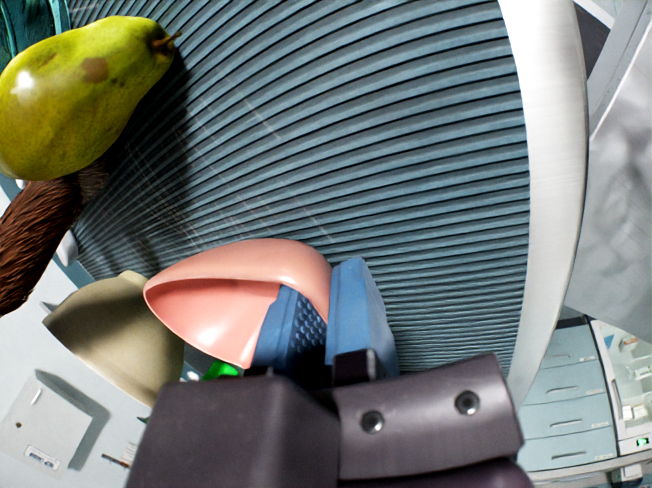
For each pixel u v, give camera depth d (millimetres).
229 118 100
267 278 80
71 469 724
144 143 120
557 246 98
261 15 69
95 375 1090
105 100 64
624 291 213
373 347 67
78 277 1120
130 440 1135
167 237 172
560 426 772
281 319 86
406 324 159
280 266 82
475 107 73
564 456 645
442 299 136
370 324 72
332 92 84
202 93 94
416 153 90
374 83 78
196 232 157
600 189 164
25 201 81
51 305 951
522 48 58
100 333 159
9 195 759
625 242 180
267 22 71
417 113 81
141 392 166
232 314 174
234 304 173
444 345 165
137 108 106
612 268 204
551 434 771
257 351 79
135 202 157
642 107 105
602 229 184
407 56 69
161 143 117
